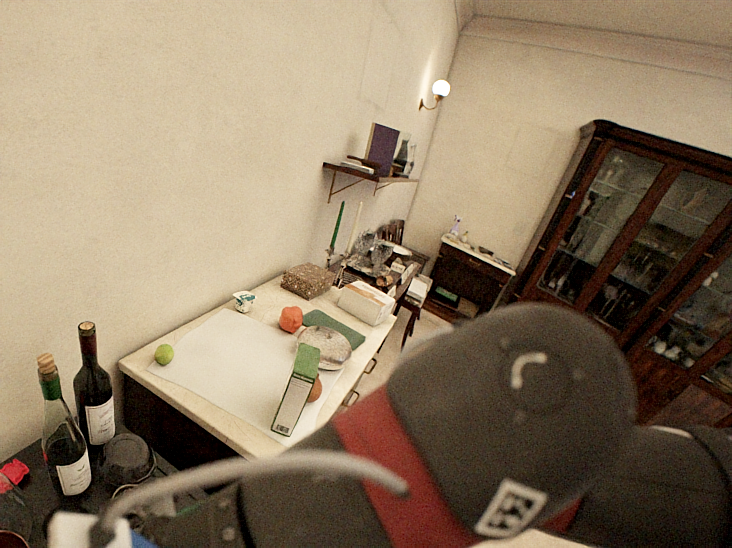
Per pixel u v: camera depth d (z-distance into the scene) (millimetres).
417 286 2310
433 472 97
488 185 2229
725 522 62
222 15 499
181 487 109
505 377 85
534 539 1260
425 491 101
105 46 426
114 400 1005
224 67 592
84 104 476
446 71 1848
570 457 70
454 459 93
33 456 759
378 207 1992
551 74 1330
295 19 610
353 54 856
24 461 749
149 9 417
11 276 583
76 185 564
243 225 984
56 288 666
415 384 112
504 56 1510
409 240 3190
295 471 143
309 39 685
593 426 65
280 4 554
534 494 77
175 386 829
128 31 428
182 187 735
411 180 1431
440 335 137
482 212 2407
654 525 90
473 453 89
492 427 85
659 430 101
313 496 130
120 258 736
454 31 1536
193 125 646
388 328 1056
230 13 505
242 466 98
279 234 1170
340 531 120
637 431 109
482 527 89
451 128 2210
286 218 1145
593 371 66
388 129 1064
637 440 106
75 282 690
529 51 1353
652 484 93
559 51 1200
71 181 553
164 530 215
